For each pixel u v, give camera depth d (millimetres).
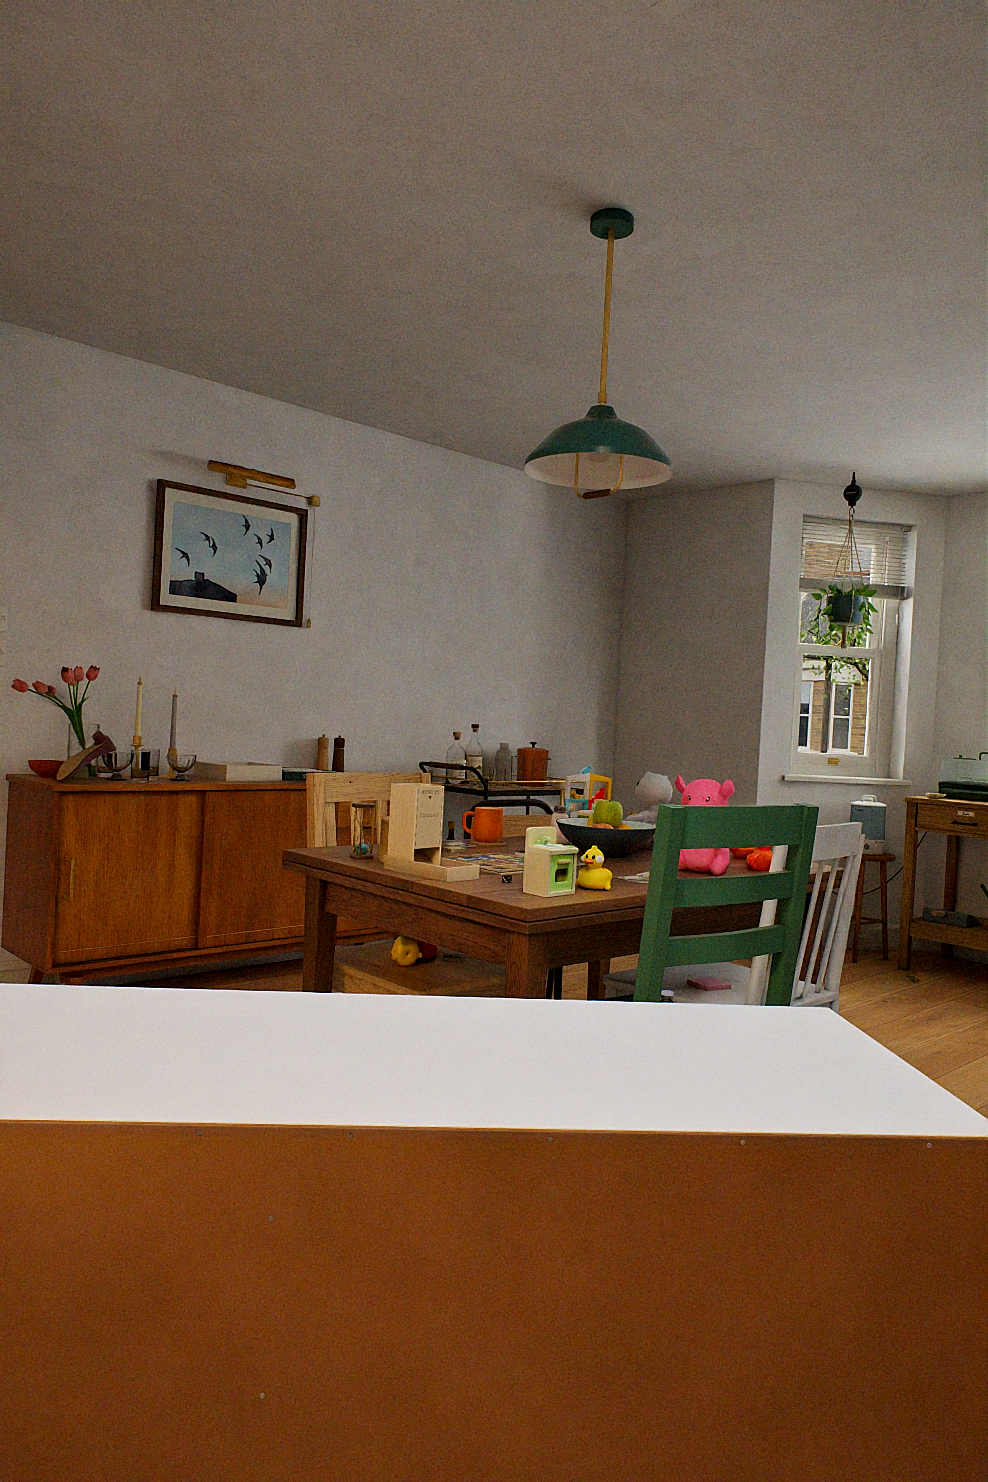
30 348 3577
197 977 4041
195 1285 818
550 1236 843
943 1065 3439
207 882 3650
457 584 4969
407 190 2492
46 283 3173
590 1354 848
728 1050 1074
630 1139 847
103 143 2354
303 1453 828
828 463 4781
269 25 1915
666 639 5584
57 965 3318
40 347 3599
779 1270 861
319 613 4438
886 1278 869
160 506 3899
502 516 5152
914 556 5277
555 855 2017
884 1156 867
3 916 3579
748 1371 860
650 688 5654
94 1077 902
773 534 5125
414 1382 835
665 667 5584
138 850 3492
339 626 4512
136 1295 814
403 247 2798
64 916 3331
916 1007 4169
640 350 3471
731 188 2404
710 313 3131
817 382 3692
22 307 3381
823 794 5205
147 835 3511
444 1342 837
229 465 3975
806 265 2777
